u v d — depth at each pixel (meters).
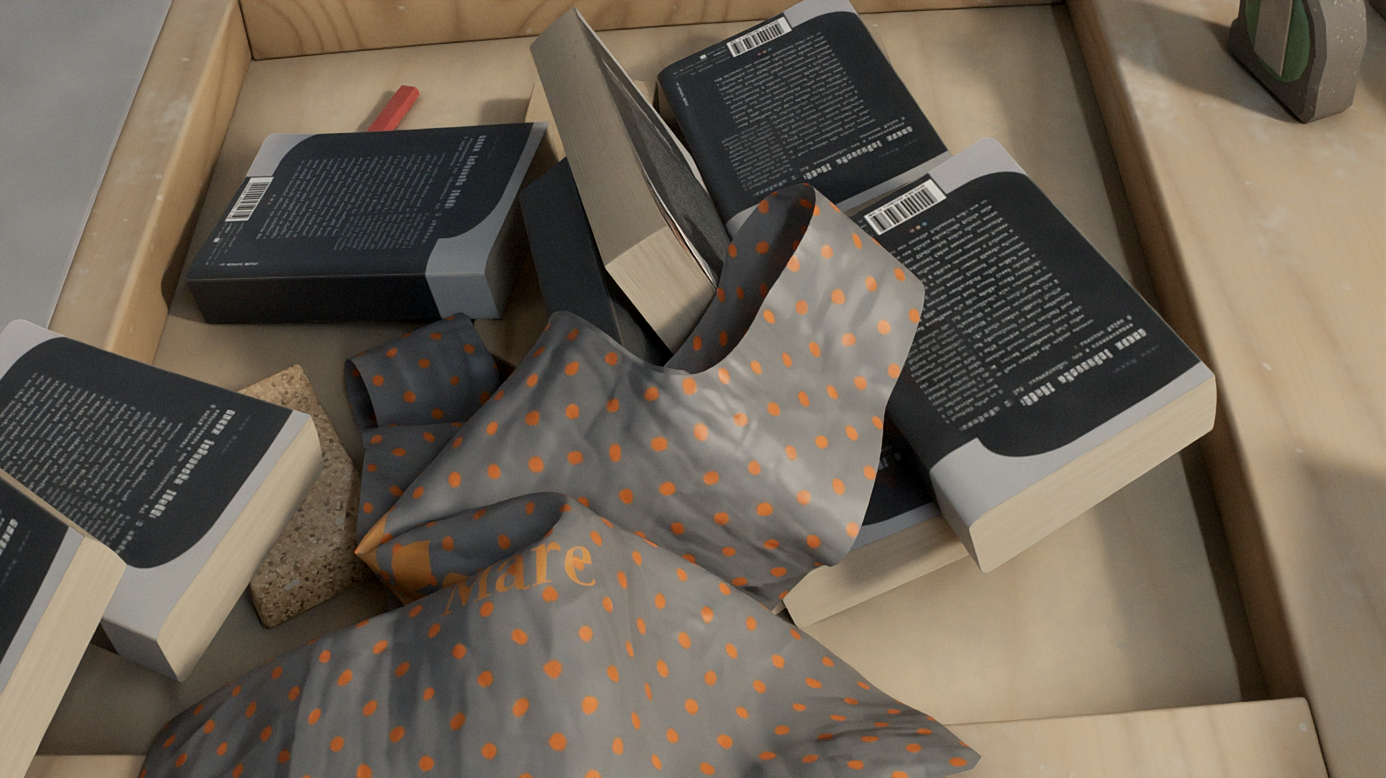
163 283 0.828
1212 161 0.780
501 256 0.777
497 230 0.775
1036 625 0.658
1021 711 0.630
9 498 0.584
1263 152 0.782
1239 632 0.645
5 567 0.573
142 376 0.687
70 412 0.675
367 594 0.698
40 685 0.569
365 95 0.958
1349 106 0.792
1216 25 0.861
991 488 0.604
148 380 0.685
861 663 0.653
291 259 0.795
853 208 0.772
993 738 0.569
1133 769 0.555
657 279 0.637
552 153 0.840
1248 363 0.684
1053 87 0.909
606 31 0.983
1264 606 0.621
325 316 0.802
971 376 0.641
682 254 0.633
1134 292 0.647
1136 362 0.623
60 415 0.675
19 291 0.783
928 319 0.667
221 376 0.800
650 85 0.900
